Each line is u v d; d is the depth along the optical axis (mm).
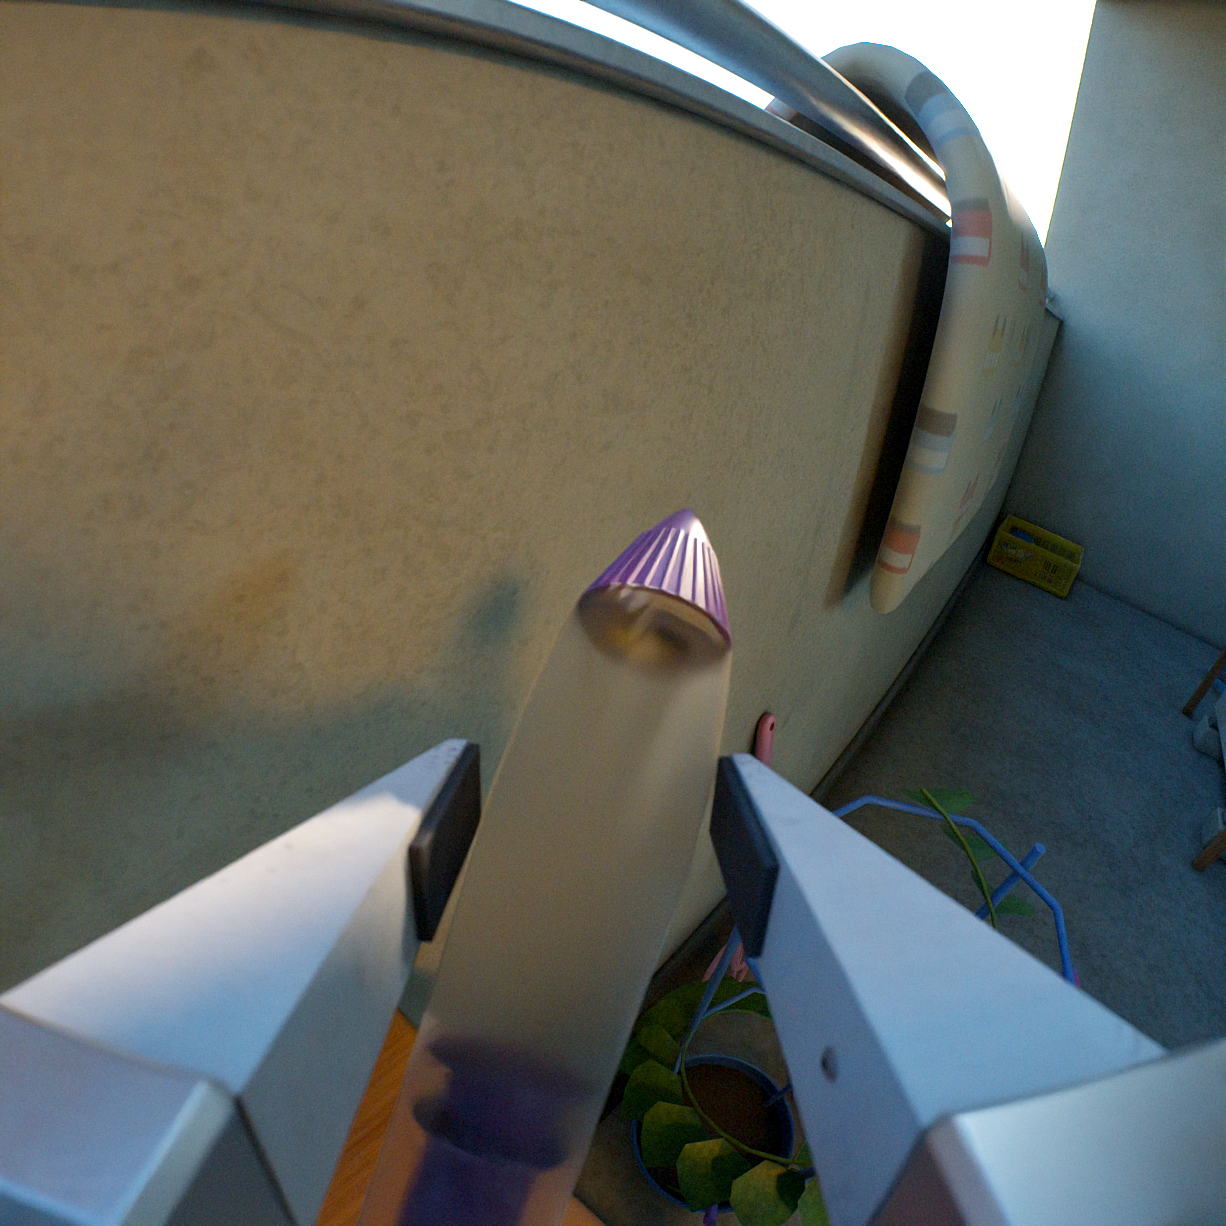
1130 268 1706
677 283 241
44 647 116
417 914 64
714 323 273
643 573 95
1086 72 1461
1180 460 1861
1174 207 1493
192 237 106
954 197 382
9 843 121
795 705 724
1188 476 1858
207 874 183
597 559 287
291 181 116
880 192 320
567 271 196
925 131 379
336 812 65
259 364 134
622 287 219
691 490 324
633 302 227
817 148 249
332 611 187
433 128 134
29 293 85
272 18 90
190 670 154
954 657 1784
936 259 485
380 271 147
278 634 174
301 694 190
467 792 85
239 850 191
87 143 79
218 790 176
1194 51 1193
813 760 1024
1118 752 1430
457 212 154
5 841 120
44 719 121
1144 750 1437
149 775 153
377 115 121
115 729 140
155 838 161
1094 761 1400
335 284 139
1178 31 1192
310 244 128
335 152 119
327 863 54
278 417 145
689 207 223
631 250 212
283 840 57
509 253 175
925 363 581
